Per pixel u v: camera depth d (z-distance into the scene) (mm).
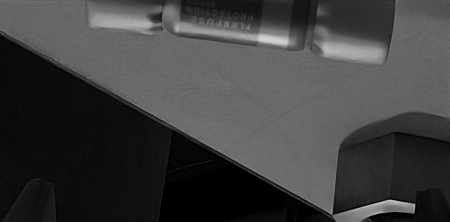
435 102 248
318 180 294
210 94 258
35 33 242
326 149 276
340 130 266
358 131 265
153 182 910
